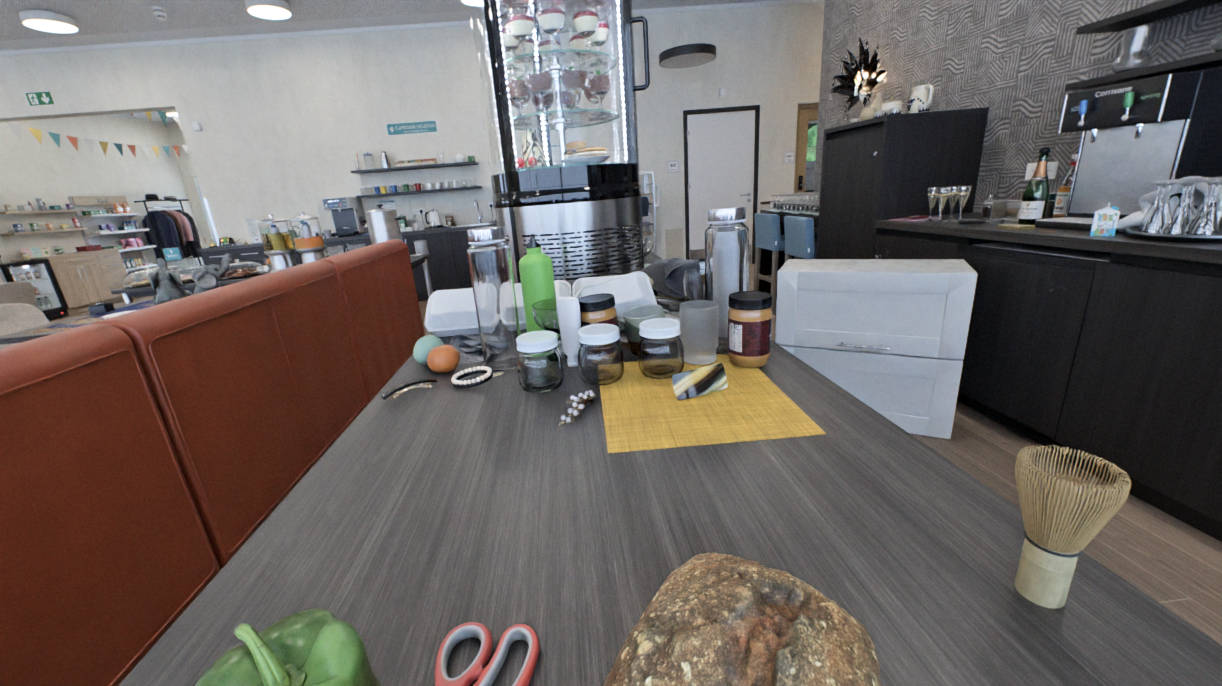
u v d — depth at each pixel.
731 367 0.840
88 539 0.966
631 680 0.260
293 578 0.438
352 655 0.259
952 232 2.250
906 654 0.325
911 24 3.147
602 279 1.182
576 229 1.340
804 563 0.407
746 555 0.421
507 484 0.554
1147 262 1.559
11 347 0.921
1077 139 2.222
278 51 5.644
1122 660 0.310
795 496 0.493
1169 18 1.857
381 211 3.739
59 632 0.900
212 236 10.672
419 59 5.775
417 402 0.806
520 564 0.432
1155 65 1.760
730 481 0.526
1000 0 2.527
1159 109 1.615
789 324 2.311
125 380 1.080
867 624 0.348
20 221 7.091
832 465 0.540
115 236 8.537
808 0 5.883
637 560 0.426
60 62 5.518
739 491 0.508
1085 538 0.323
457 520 0.499
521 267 0.998
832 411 0.661
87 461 0.978
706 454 0.582
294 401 1.722
